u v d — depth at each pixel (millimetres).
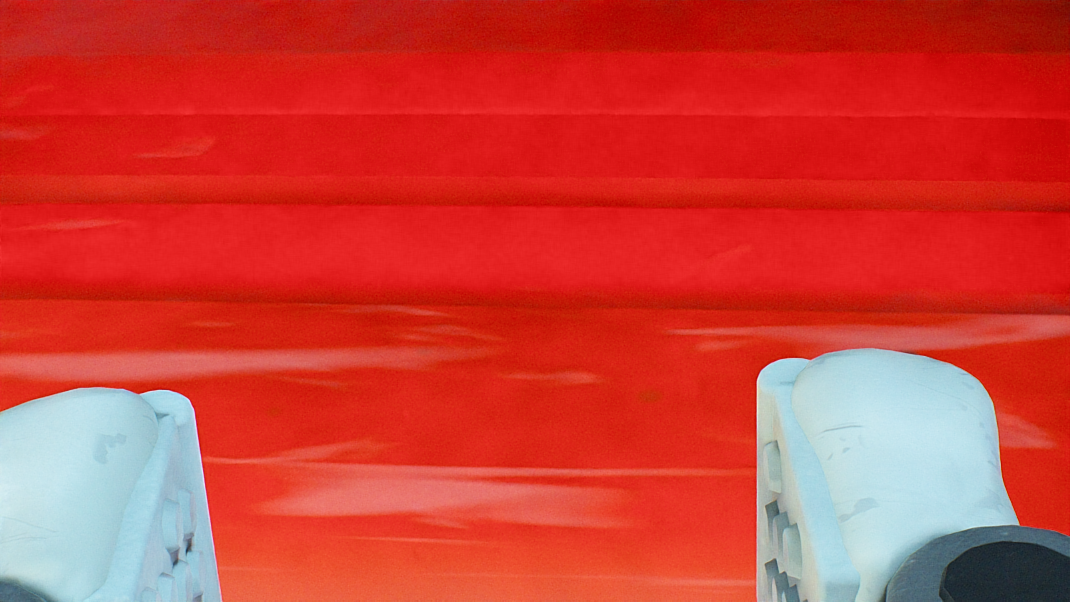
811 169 336
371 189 343
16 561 125
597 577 264
